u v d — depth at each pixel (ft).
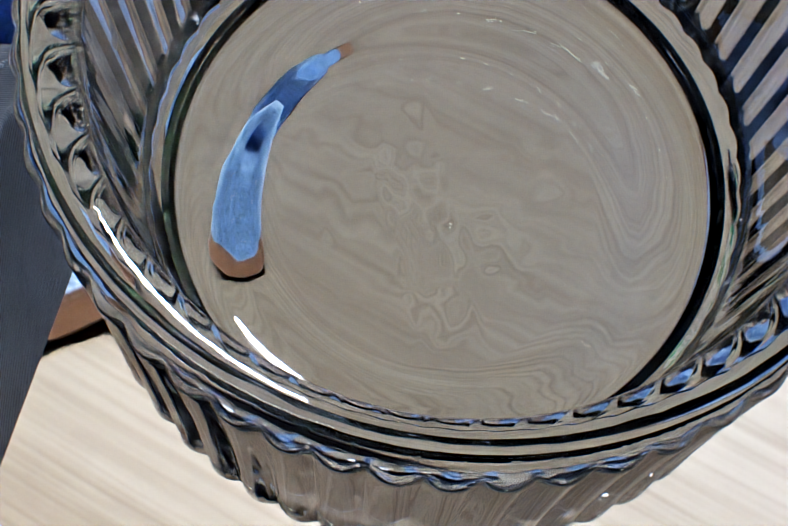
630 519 1.257
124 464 1.306
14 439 1.322
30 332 0.406
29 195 0.404
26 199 0.401
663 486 1.264
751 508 1.252
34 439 1.321
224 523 1.282
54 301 0.429
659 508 1.258
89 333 1.350
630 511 1.259
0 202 0.379
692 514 1.254
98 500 1.297
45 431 1.322
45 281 0.420
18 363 0.395
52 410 1.328
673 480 1.265
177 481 1.298
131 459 1.307
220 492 1.291
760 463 1.264
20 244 0.396
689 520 1.253
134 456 1.308
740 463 1.266
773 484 1.258
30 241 0.405
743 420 1.278
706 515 1.253
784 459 1.264
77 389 1.333
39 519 1.296
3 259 0.382
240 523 1.281
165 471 1.301
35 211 0.409
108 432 1.317
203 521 1.284
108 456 1.310
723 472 1.264
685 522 1.252
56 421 1.325
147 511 1.291
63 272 0.438
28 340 0.404
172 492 1.295
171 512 1.289
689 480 1.264
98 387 1.332
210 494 1.291
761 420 1.277
